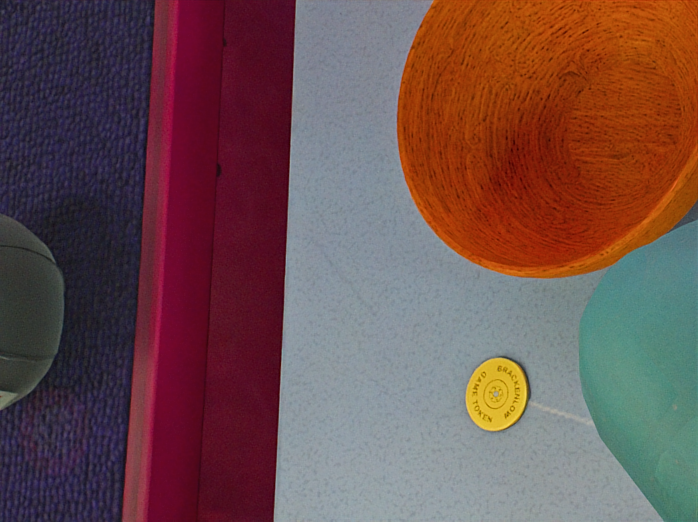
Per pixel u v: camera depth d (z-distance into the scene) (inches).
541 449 23.57
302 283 26.35
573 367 23.59
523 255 22.67
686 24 22.92
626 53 23.78
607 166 23.61
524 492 23.56
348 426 25.33
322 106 26.92
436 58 23.66
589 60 24.01
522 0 23.82
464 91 23.94
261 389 31.81
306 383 25.90
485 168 23.81
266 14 33.35
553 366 23.76
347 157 26.44
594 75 24.02
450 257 25.05
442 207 23.03
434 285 25.09
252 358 31.72
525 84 24.15
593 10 23.77
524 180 23.82
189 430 30.21
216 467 30.61
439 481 24.31
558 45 24.06
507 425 23.85
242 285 31.76
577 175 23.80
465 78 23.94
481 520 23.82
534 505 23.44
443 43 23.67
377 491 24.81
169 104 30.94
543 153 24.00
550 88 24.15
